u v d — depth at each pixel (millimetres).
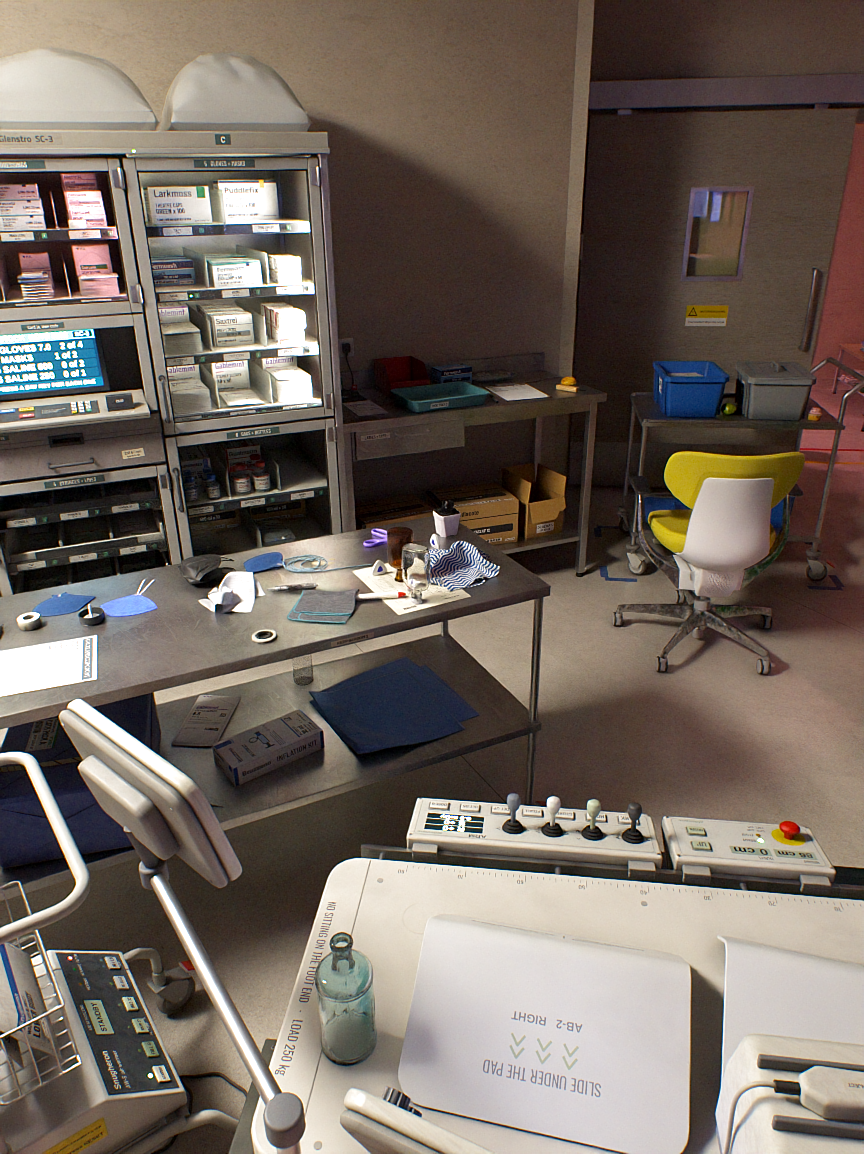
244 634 1985
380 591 2183
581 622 3816
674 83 4446
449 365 4044
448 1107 1032
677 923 1291
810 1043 762
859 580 4171
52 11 2990
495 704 2477
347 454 3496
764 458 3001
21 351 2862
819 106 4455
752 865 1383
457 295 4000
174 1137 1763
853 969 1095
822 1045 759
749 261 4802
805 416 3983
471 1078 1048
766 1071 737
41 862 1921
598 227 4828
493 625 3802
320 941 1271
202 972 971
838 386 7946
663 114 4546
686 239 4793
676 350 5064
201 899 2361
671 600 4003
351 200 3641
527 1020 1079
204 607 2116
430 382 3984
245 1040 891
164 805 966
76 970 1680
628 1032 1057
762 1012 1073
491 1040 1071
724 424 3890
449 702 2486
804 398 3850
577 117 3873
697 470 3086
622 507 4701
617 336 5073
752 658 3506
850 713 3135
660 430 5284
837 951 1240
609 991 1088
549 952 1126
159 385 2930
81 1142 1416
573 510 5122
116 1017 1613
